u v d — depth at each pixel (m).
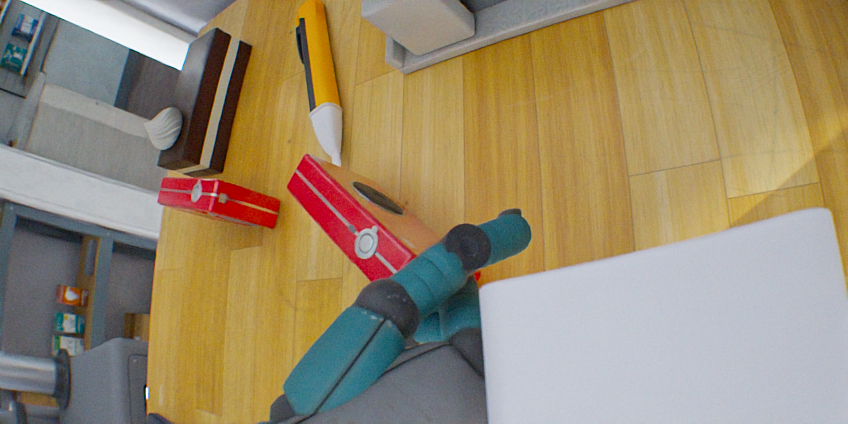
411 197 0.273
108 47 3.169
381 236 0.206
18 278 1.482
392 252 0.201
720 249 0.080
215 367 0.349
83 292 1.531
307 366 0.120
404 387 0.117
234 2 0.485
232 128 0.411
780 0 0.174
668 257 0.086
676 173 0.192
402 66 0.291
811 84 0.161
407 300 0.134
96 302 1.499
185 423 0.362
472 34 0.261
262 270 0.338
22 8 2.559
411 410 0.114
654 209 0.195
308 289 0.305
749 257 0.077
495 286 0.107
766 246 0.075
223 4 0.518
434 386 0.118
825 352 0.064
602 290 0.092
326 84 0.321
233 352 0.339
